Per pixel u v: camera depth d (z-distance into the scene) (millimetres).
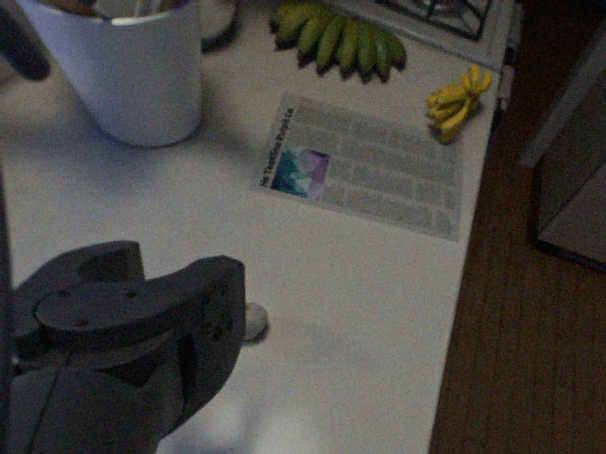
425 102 692
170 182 517
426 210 586
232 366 273
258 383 431
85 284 200
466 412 1458
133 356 182
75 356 176
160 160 528
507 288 1739
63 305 183
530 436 1470
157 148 535
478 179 638
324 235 531
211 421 406
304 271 502
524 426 1481
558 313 1738
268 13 707
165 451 386
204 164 540
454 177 627
